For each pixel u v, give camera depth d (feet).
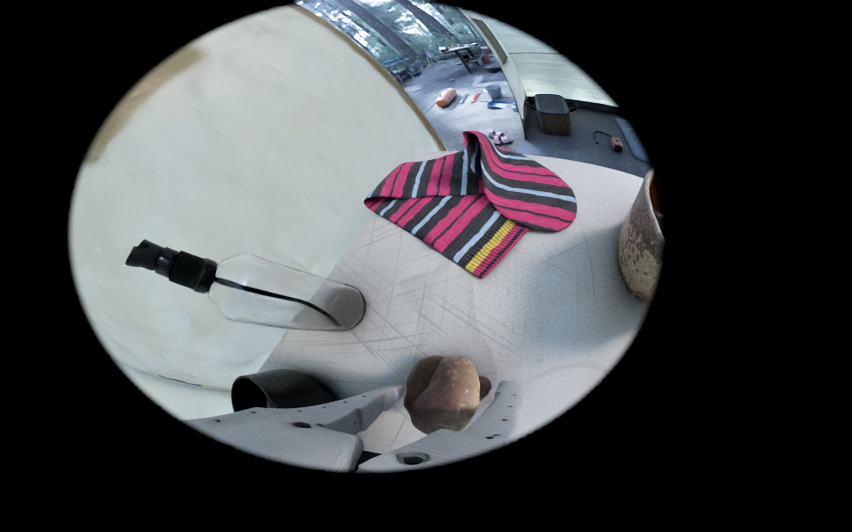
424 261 0.427
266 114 0.550
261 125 0.565
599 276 0.179
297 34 0.376
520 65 2.300
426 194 0.511
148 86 0.180
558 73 1.677
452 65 10.760
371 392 0.199
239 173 0.597
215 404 0.524
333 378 0.366
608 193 0.205
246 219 0.662
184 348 0.555
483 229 0.372
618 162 1.525
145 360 0.370
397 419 0.223
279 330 0.916
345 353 0.397
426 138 1.107
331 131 0.728
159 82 0.203
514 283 0.286
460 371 0.169
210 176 0.533
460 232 0.400
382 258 0.501
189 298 0.584
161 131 0.334
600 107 1.634
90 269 0.231
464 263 0.363
